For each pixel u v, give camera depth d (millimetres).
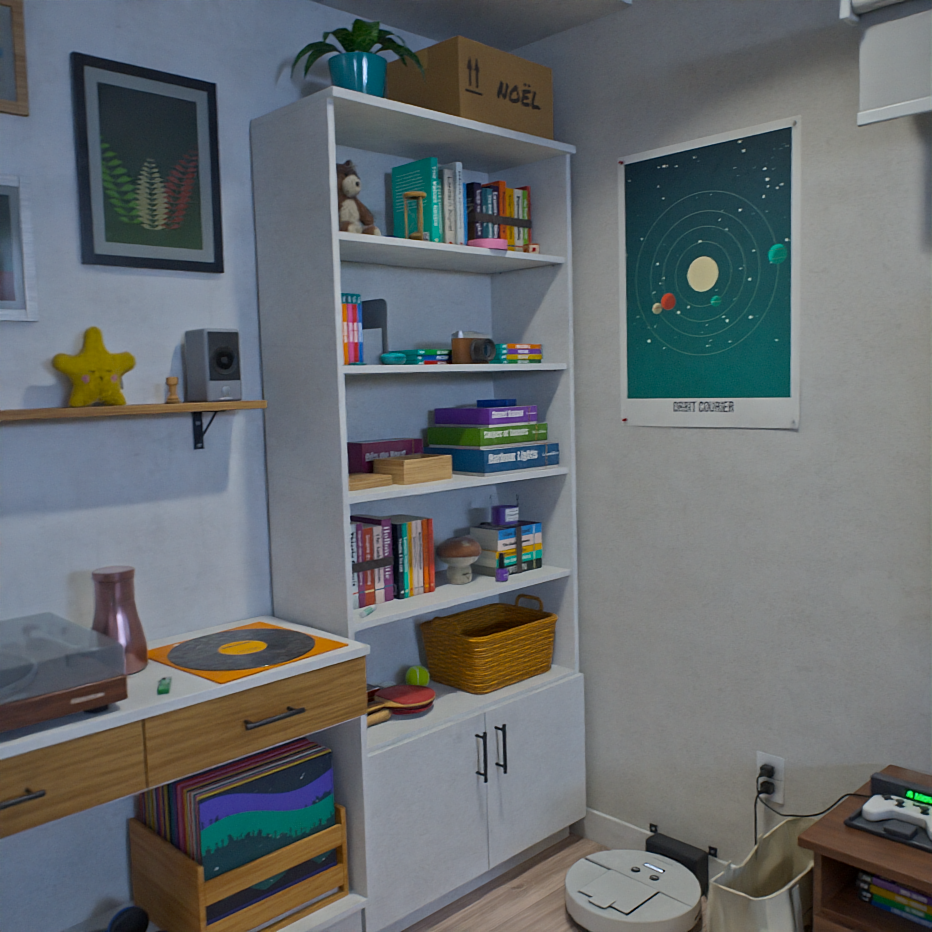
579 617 2630
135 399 1993
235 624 2145
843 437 2041
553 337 2555
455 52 2196
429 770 2194
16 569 1838
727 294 2213
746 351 2189
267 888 1882
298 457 2115
